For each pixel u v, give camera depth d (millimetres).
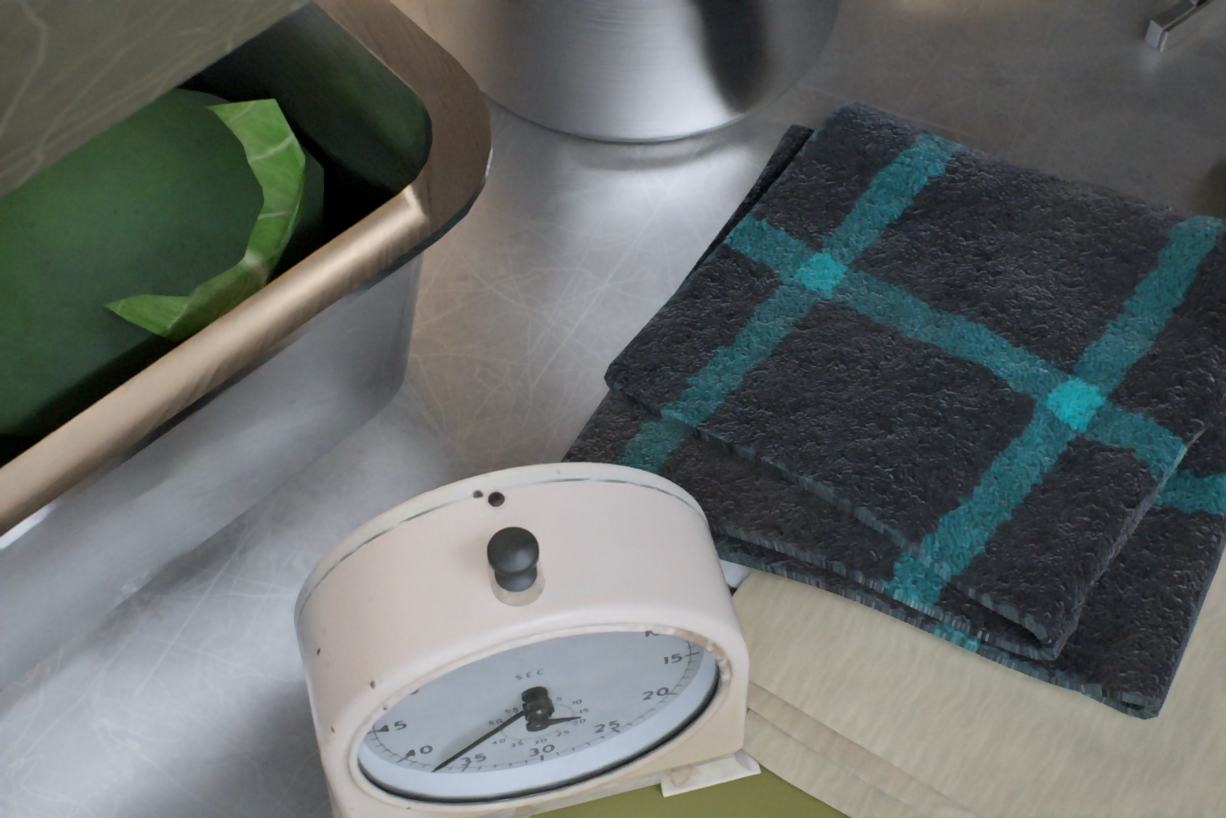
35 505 435
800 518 527
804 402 545
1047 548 512
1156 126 625
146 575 528
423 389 570
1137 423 531
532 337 580
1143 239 563
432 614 432
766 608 526
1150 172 616
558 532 439
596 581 435
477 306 584
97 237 495
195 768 514
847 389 546
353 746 448
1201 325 543
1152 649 505
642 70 580
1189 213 567
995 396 538
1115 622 511
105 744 516
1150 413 532
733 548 530
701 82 588
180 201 505
